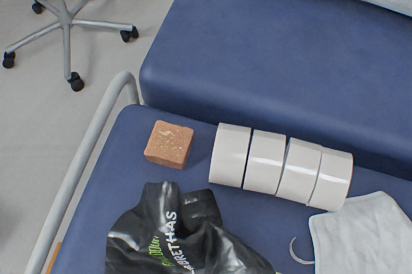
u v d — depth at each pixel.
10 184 1.449
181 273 0.670
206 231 0.662
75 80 1.588
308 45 0.882
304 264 0.682
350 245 0.694
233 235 0.651
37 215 1.403
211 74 0.842
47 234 0.749
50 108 1.591
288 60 0.862
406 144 0.789
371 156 0.824
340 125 0.804
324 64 0.861
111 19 1.791
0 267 1.313
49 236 0.751
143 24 1.780
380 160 0.826
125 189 0.733
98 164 0.762
